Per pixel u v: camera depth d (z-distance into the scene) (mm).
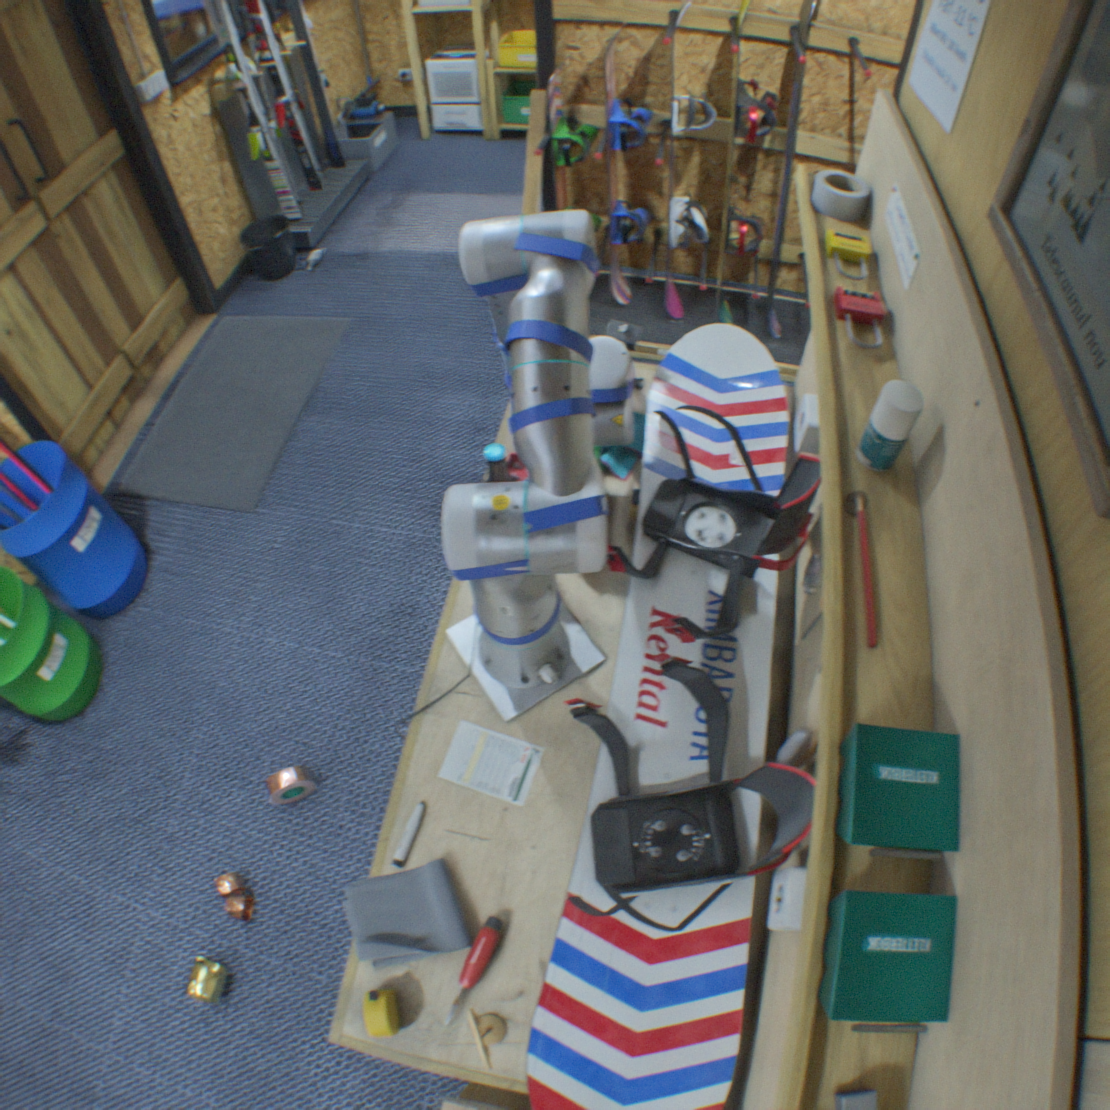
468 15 3542
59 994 1559
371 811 1912
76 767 1950
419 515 2460
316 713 2075
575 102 2384
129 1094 1419
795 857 912
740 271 2945
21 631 1705
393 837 1052
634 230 2838
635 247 2954
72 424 2417
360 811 1912
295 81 2986
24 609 1726
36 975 1578
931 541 646
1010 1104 290
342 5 3344
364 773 1972
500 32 3626
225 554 2384
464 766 1113
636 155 2549
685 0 1940
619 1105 765
